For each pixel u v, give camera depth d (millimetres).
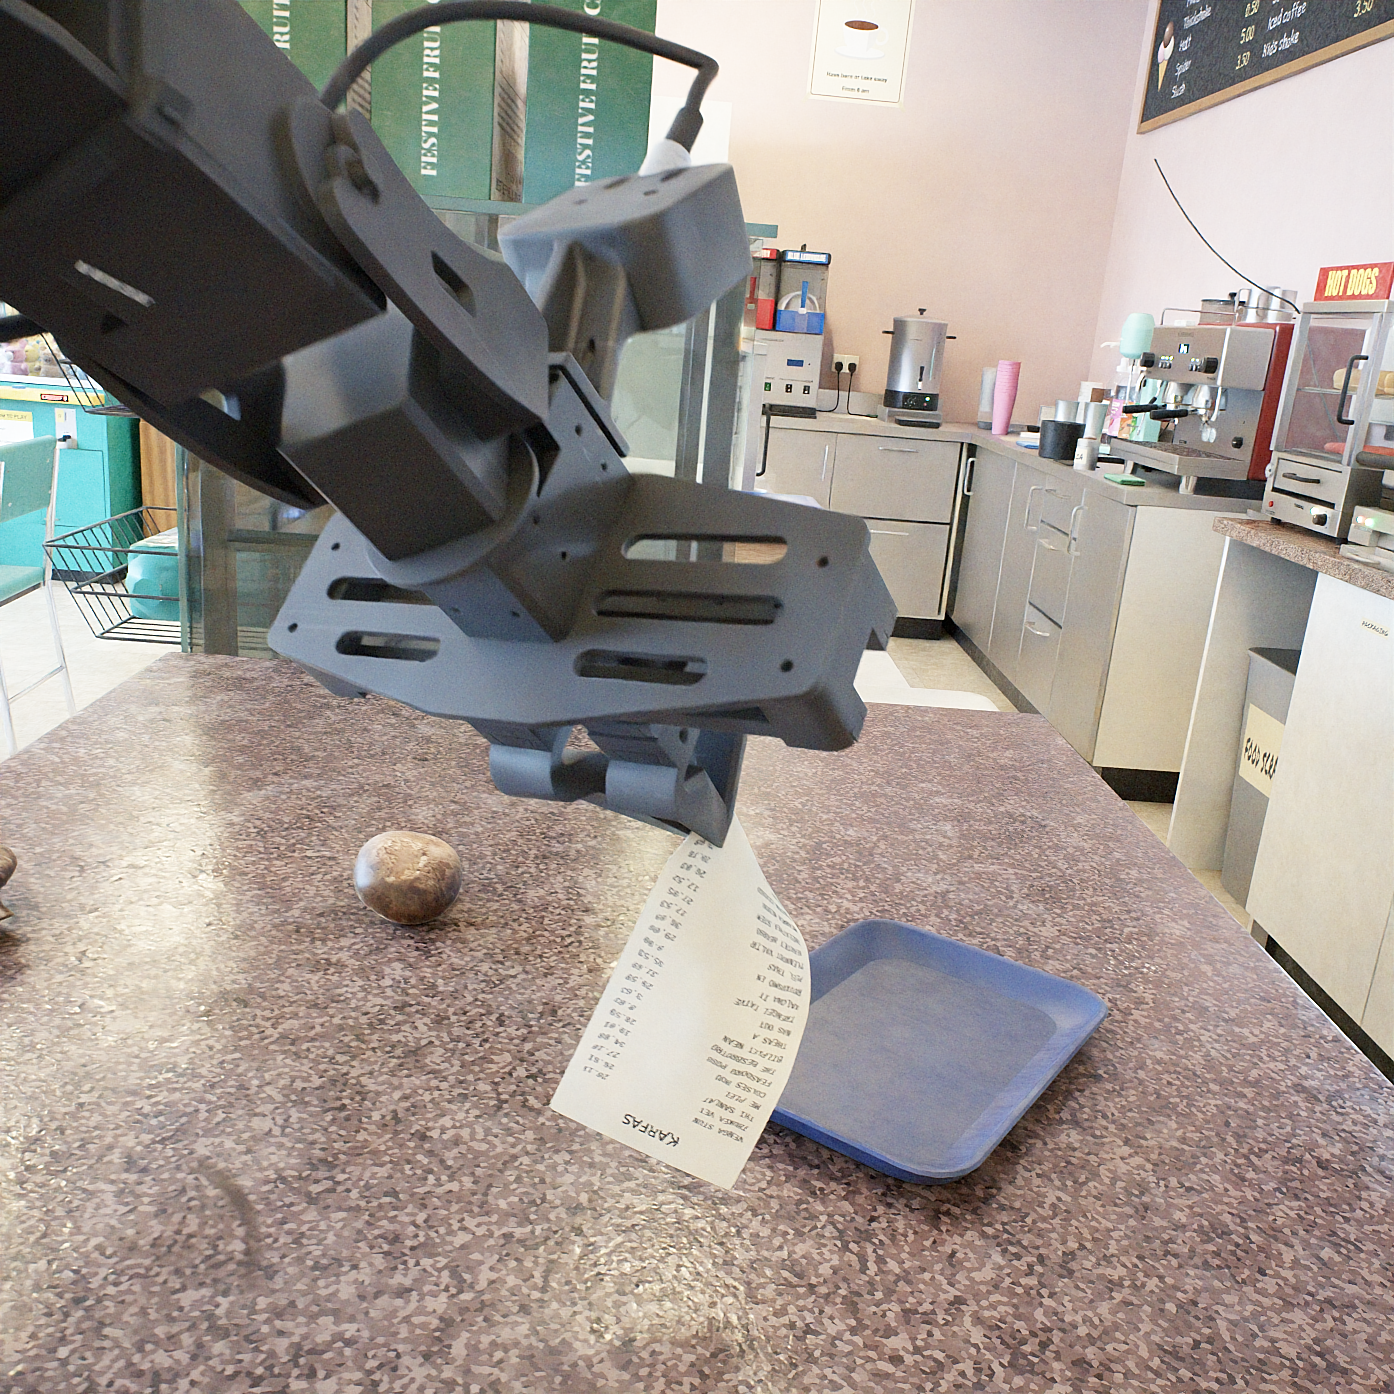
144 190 172
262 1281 374
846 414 5837
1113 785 3791
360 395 232
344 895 617
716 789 354
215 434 236
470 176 1008
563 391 268
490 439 250
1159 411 3652
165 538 1981
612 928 607
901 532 5429
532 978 555
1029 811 806
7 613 4833
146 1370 340
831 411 5922
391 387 229
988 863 720
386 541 253
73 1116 440
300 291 195
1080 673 3872
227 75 183
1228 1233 429
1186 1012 573
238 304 196
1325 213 3869
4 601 3273
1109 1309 390
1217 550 3600
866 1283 393
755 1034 377
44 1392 331
